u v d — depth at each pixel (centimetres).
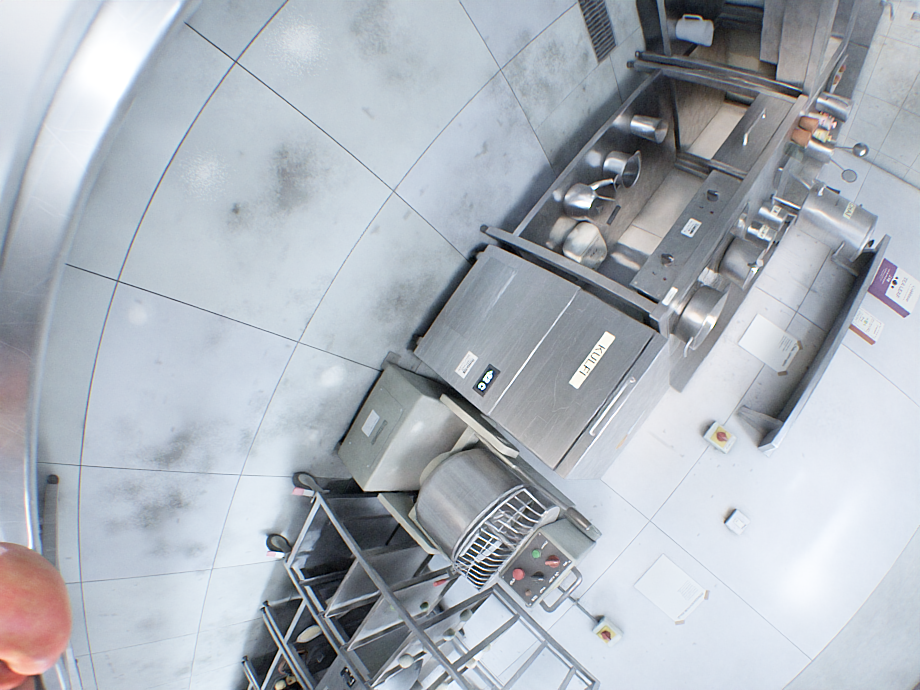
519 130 107.7
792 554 126.2
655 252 99.6
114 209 42.8
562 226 135.1
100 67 6.0
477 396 122.1
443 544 119.6
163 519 96.9
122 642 99.3
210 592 134.2
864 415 116.3
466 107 88.5
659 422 159.3
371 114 72.4
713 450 147.3
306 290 96.9
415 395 129.1
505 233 124.3
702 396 151.4
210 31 33.1
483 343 123.4
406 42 61.5
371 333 127.6
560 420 108.4
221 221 64.8
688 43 96.0
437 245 122.3
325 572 204.5
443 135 91.5
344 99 64.5
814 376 110.6
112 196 40.9
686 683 138.1
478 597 148.8
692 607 142.8
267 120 55.9
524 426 113.4
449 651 191.7
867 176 111.9
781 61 69.4
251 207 68.4
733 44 106.1
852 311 103.4
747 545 136.0
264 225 74.3
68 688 20.5
